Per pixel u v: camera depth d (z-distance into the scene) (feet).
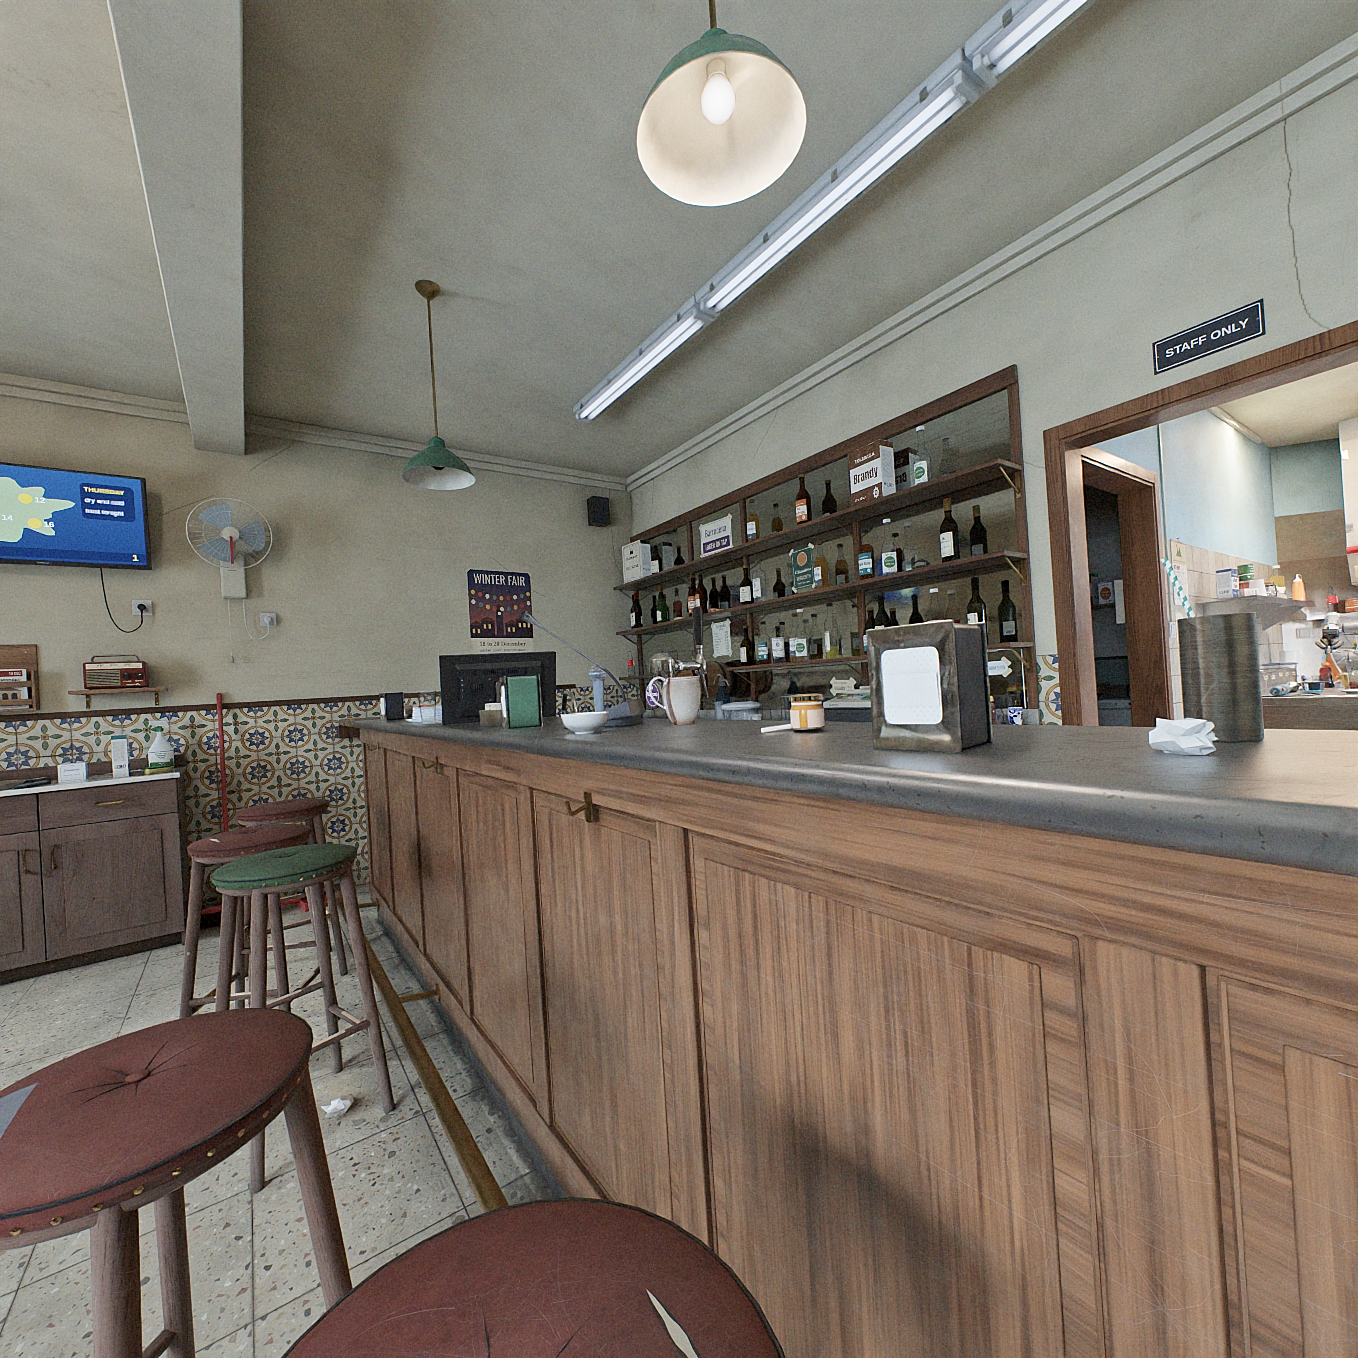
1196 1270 1.337
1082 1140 1.546
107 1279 1.843
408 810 7.961
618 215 7.515
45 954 9.170
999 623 8.968
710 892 2.750
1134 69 6.054
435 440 8.491
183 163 5.572
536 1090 4.570
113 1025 7.627
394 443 13.476
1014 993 1.660
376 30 5.281
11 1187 1.826
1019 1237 1.680
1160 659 10.608
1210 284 6.903
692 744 2.940
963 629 2.162
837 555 11.329
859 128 6.521
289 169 6.590
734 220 7.714
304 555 12.567
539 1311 1.324
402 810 8.277
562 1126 4.288
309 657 12.544
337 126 6.135
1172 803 1.253
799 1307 2.405
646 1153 3.329
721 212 7.569
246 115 5.964
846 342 10.713
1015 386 8.588
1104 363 7.772
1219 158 6.792
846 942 2.127
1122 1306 1.458
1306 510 15.530
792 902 2.332
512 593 15.098
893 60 5.817
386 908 9.464
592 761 3.361
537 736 4.072
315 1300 3.933
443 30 5.314
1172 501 11.206
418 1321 1.324
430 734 6.232
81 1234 4.549
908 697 2.211
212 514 11.187
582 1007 3.909
